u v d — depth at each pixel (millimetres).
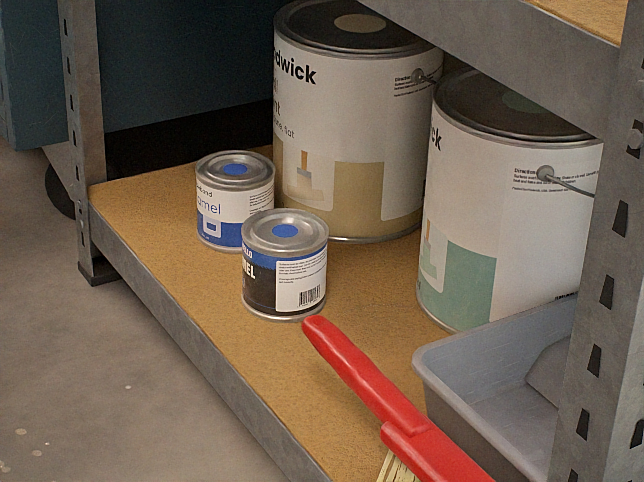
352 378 844
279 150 1135
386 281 1079
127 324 1182
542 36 539
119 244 1136
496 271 960
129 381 1104
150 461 1011
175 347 1152
